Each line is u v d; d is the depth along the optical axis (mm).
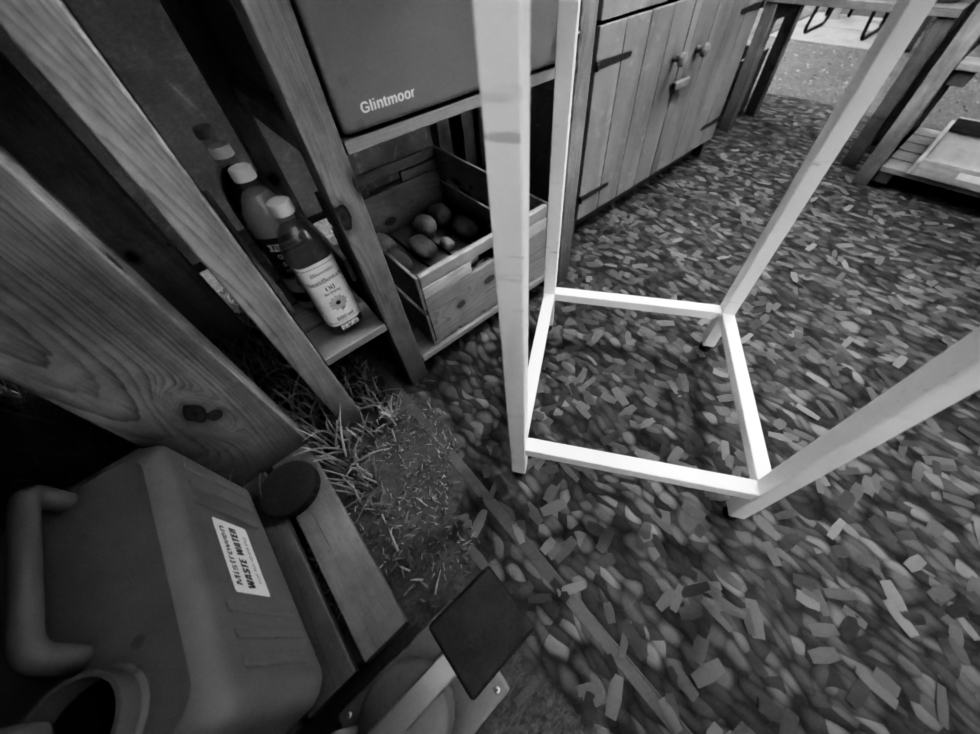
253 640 398
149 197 373
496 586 473
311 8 371
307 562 577
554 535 641
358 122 459
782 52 1539
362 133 478
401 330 726
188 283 797
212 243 432
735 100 1535
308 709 453
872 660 519
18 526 365
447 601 589
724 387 807
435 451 751
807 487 669
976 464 679
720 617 556
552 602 581
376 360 908
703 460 710
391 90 464
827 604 561
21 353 367
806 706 494
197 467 531
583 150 963
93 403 434
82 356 401
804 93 1858
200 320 854
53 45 287
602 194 1132
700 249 1116
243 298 490
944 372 303
